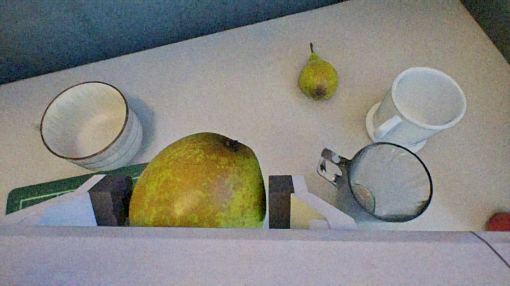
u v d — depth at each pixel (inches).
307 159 16.35
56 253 2.51
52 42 20.13
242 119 17.41
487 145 16.44
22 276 2.28
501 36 21.46
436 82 14.67
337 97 17.84
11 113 17.91
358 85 18.14
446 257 2.33
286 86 18.23
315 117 17.35
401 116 13.66
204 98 18.02
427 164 16.09
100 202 4.29
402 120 13.77
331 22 20.14
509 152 16.25
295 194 3.99
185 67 18.95
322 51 19.20
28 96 18.36
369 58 18.90
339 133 16.92
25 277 2.27
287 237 2.62
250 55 19.21
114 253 2.49
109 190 4.27
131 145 15.08
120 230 2.82
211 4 21.08
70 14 18.65
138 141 15.68
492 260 2.28
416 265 2.26
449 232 2.66
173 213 3.79
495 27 21.71
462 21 19.92
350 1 20.88
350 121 17.20
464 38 19.36
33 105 18.10
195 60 19.15
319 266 2.28
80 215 4.17
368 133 16.73
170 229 2.82
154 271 2.29
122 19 20.08
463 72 18.33
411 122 13.31
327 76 15.81
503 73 18.24
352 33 19.73
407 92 16.05
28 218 3.54
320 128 17.07
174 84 18.47
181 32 22.64
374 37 19.55
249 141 16.85
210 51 19.40
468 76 18.21
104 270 2.31
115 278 2.23
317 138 16.83
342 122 17.18
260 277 2.20
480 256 2.33
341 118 17.29
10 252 2.54
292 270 2.25
